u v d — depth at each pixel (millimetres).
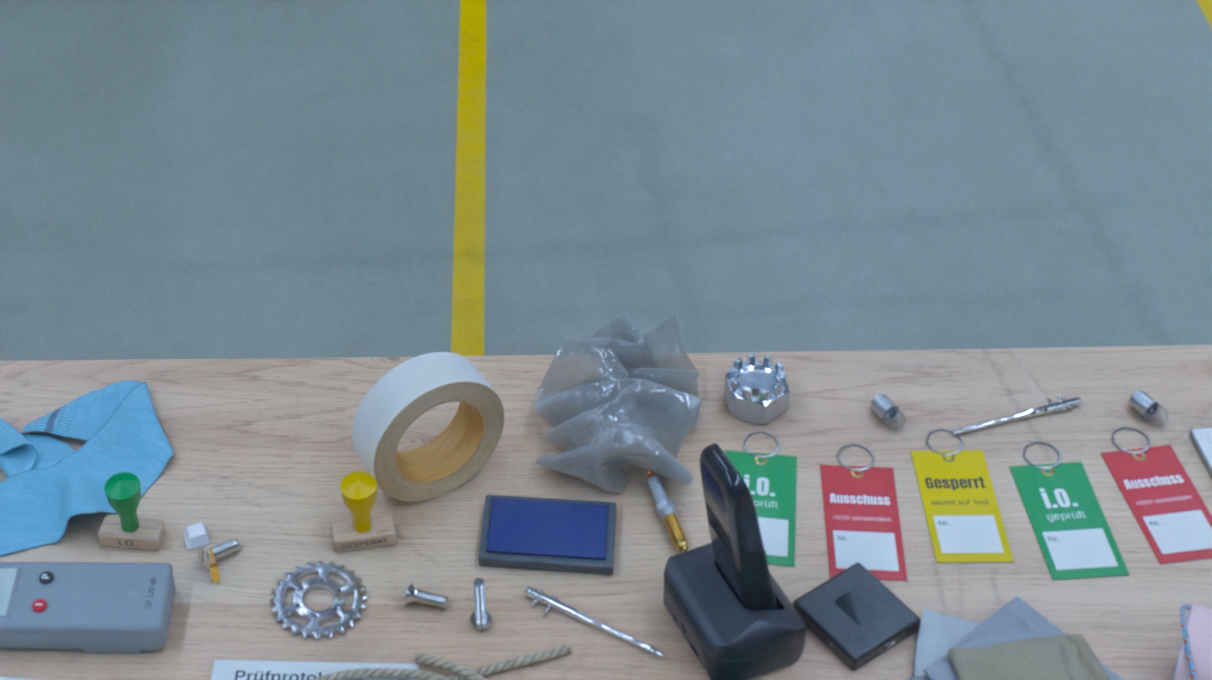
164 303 3082
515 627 1394
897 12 3577
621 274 3044
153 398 1624
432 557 1455
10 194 3354
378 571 1449
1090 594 1372
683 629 1355
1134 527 1418
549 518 1461
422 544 1467
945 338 2861
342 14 3737
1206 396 1519
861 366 1581
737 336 2905
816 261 3028
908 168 3198
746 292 2983
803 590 1399
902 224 3083
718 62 3496
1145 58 3391
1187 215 3038
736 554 1300
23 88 3622
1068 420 1511
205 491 1531
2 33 3787
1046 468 1471
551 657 1365
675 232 3116
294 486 1527
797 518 1455
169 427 1594
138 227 3248
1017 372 1560
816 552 1426
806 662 1346
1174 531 1410
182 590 1450
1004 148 3218
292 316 3030
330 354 2951
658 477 1502
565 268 3067
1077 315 2875
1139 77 3347
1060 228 3040
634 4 3676
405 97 3491
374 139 3395
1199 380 1534
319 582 1439
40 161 3427
